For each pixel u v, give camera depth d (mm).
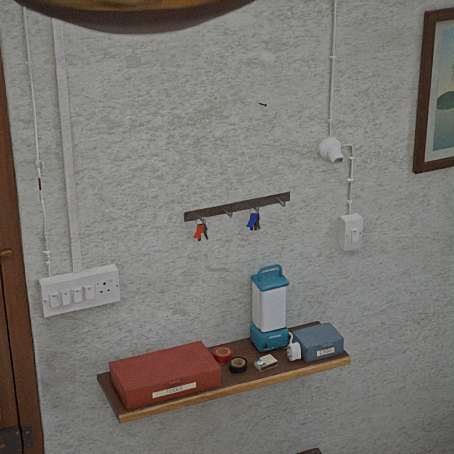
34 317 2808
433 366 3448
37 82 2536
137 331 2951
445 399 3536
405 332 3337
